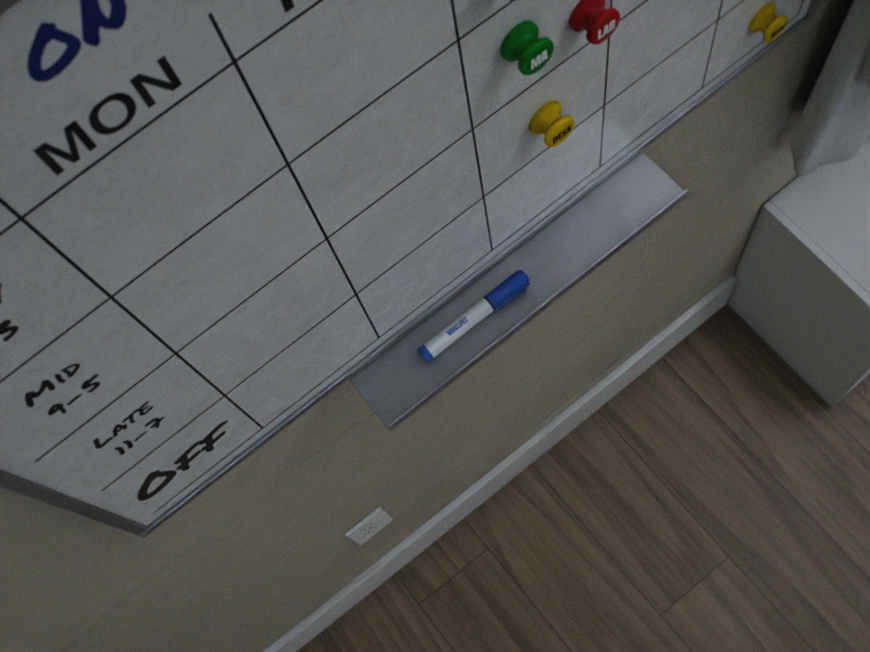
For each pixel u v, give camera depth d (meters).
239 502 1.103
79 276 0.583
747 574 1.852
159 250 0.616
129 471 0.827
